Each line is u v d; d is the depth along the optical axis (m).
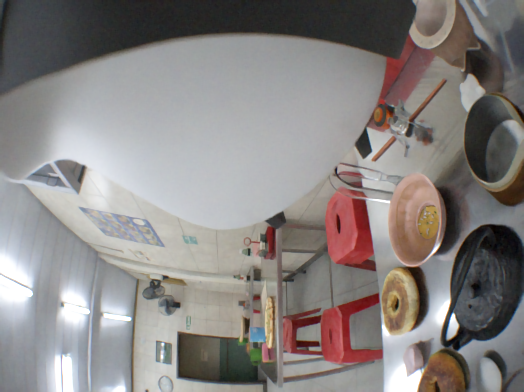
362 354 0.932
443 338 0.135
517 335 0.079
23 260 1.011
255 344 5.620
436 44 0.169
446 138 0.247
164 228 1.676
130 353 3.577
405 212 0.315
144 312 4.131
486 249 0.130
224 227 0.051
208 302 4.609
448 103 0.237
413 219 0.305
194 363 5.024
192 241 1.900
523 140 0.073
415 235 0.296
